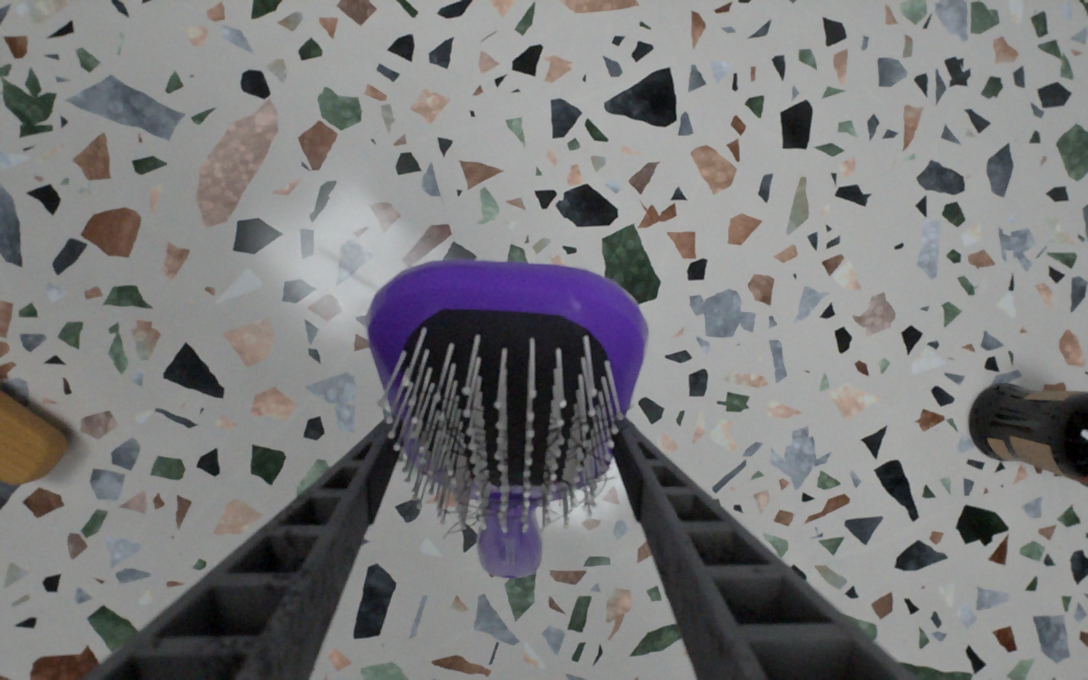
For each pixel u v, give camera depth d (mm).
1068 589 455
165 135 385
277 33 393
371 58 400
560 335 135
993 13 450
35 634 375
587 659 414
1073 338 456
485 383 146
